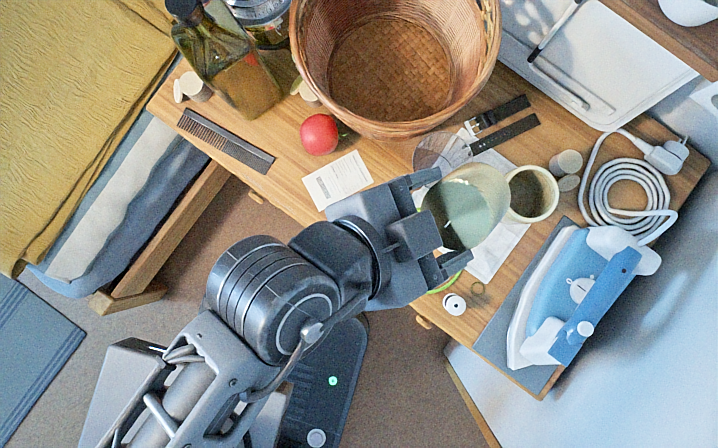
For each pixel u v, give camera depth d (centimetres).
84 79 105.6
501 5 71.6
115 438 34.6
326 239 39.2
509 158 81.8
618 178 81.0
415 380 164.5
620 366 72.0
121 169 110.3
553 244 79.0
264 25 68.8
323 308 35.5
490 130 81.9
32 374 163.9
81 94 105.3
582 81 74.0
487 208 45.7
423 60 81.4
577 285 72.1
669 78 64.3
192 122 81.9
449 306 76.5
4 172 105.2
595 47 67.5
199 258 165.9
